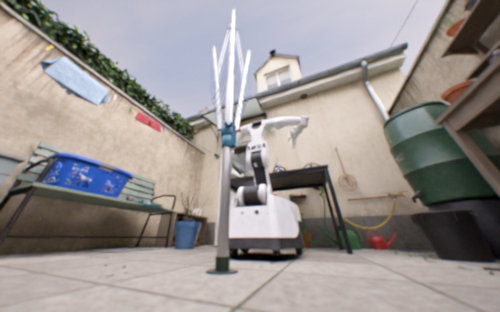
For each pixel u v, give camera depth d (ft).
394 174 7.137
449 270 2.088
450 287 1.360
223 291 1.243
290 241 3.074
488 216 3.365
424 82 5.889
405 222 6.305
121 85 8.839
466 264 2.579
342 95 9.970
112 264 2.492
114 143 6.649
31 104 4.742
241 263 2.623
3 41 4.497
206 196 10.762
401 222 6.351
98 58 7.768
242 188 3.877
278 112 11.464
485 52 3.813
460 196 3.692
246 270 2.055
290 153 9.655
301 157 9.259
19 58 4.708
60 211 4.845
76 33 7.304
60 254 3.964
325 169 5.346
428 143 4.296
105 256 3.562
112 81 8.069
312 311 0.907
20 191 3.510
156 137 8.680
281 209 3.452
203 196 10.863
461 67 4.561
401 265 2.468
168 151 9.263
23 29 4.902
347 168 8.019
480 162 3.029
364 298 1.105
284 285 1.405
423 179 4.299
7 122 4.281
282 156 9.783
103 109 6.525
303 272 1.943
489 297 1.130
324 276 1.742
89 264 2.487
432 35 5.163
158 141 8.750
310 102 10.718
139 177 7.094
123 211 6.442
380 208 6.813
